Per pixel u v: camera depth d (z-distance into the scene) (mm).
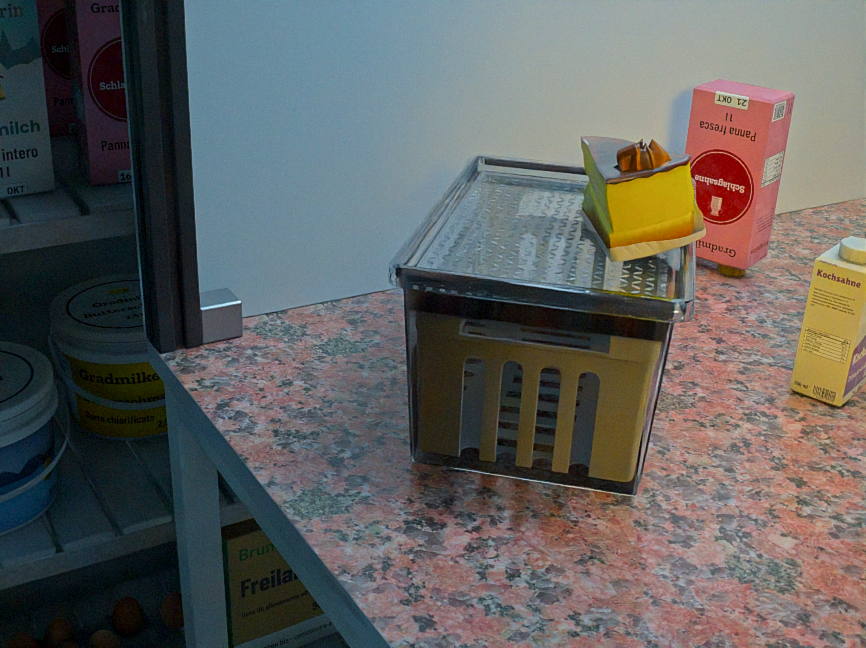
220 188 940
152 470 1221
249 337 966
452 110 1036
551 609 639
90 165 1002
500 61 1043
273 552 1382
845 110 1349
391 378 904
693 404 882
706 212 1137
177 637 1481
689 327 1024
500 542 699
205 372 900
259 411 844
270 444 799
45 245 954
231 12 883
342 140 985
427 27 986
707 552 696
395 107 1001
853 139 1380
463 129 1052
